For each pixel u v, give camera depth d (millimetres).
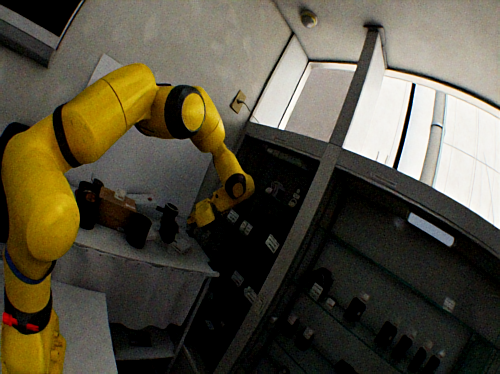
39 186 138
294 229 841
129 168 845
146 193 943
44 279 188
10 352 93
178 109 336
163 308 742
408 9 504
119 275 572
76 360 251
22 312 144
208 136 519
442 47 503
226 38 951
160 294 717
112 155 766
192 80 933
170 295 741
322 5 854
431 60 627
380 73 904
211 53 936
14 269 129
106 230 606
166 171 993
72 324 315
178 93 334
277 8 1060
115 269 559
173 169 1019
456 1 250
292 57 1301
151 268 642
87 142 226
